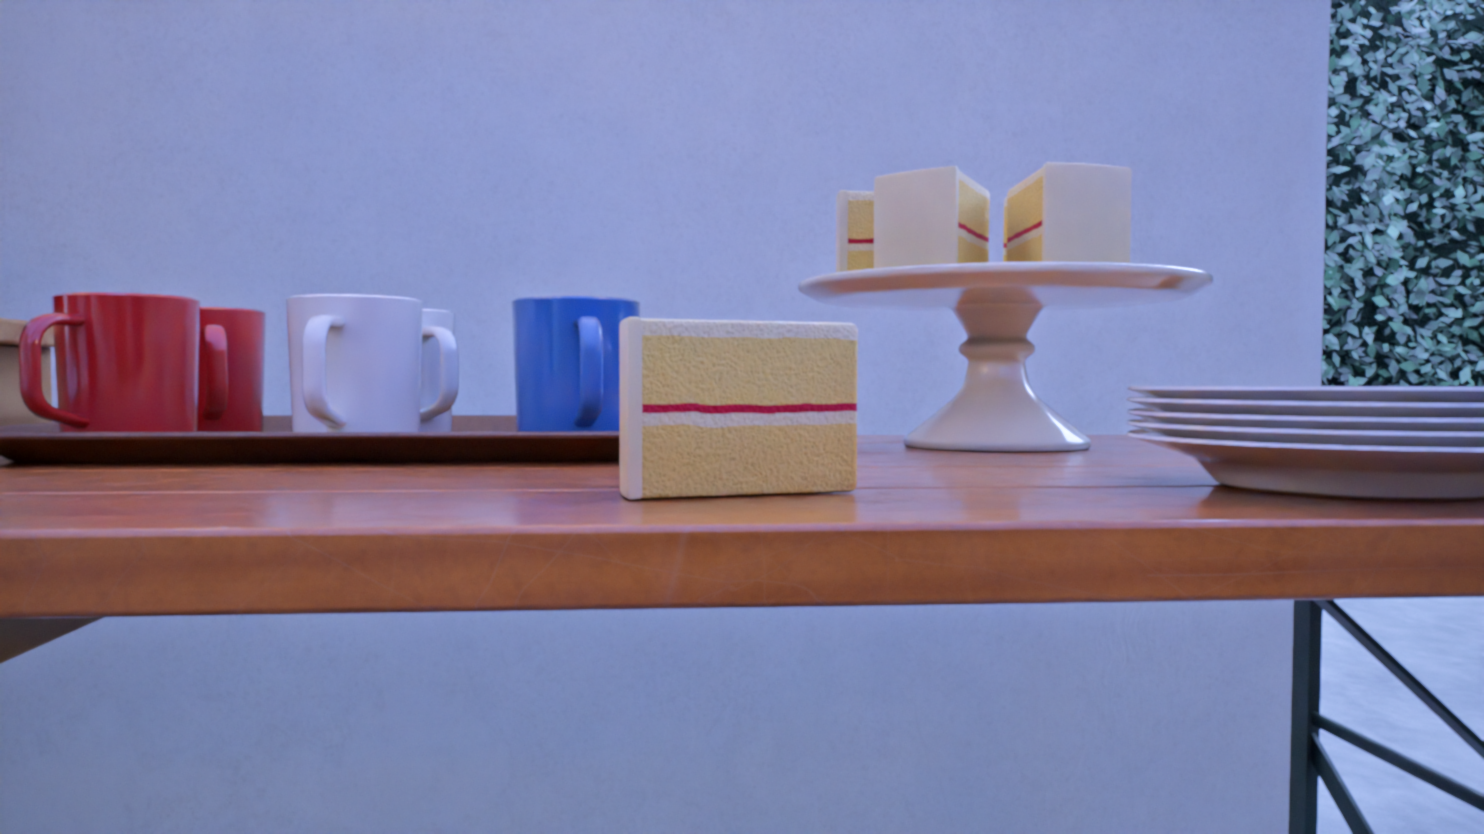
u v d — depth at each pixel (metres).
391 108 1.162
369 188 1.163
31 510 0.404
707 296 1.194
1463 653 3.455
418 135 1.165
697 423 0.446
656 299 1.191
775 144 1.190
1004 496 0.459
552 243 1.180
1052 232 0.688
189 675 1.166
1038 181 0.703
